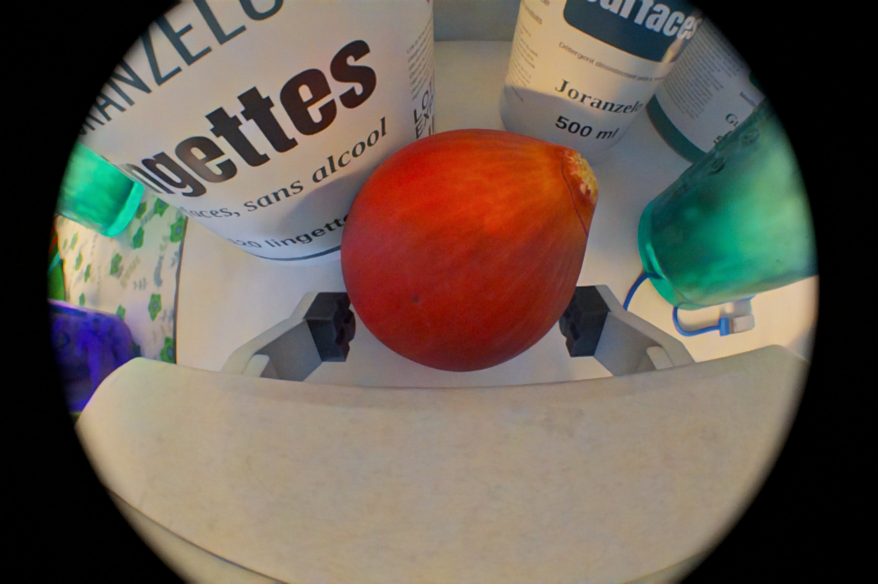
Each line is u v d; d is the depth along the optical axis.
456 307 0.065
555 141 0.127
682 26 0.051
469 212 0.061
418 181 0.065
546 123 0.120
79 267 0.143
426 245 0.063
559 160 0.063
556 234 0.063
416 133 0.098
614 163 0.146
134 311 0.134
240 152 0.055
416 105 0.086
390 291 0.069
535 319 0.069
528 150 0.064
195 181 0.058
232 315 0.133
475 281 0.063
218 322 0.132
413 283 0.065
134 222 0.147
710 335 0.125
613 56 0.073
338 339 0.095
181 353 0.129
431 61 0.083
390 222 0.066
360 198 0.077
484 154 0.064
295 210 0.085
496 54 0.165
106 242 0.145
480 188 0.062
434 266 0.063
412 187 0.065
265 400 0.051
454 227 0.062
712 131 0.113
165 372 0.056
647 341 0.070
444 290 0.064
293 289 0.135
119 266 0.140
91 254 0.144
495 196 0.062
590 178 0.063
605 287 0.092
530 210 0.062
